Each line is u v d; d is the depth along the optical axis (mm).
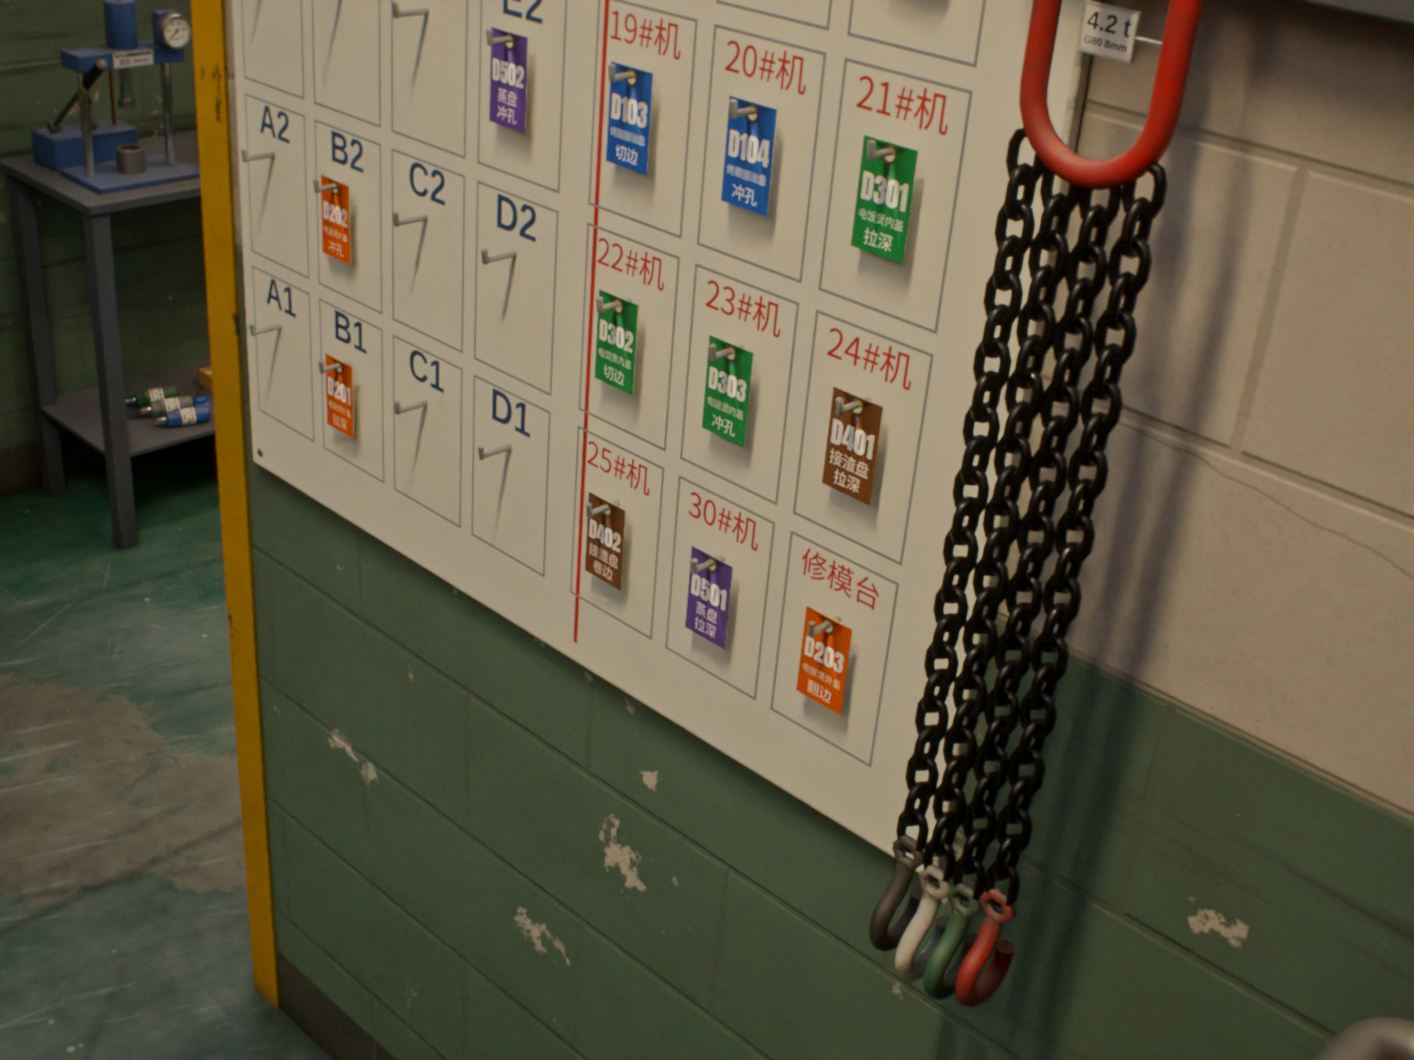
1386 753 1081
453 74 1521
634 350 1436
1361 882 1121
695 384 1416
